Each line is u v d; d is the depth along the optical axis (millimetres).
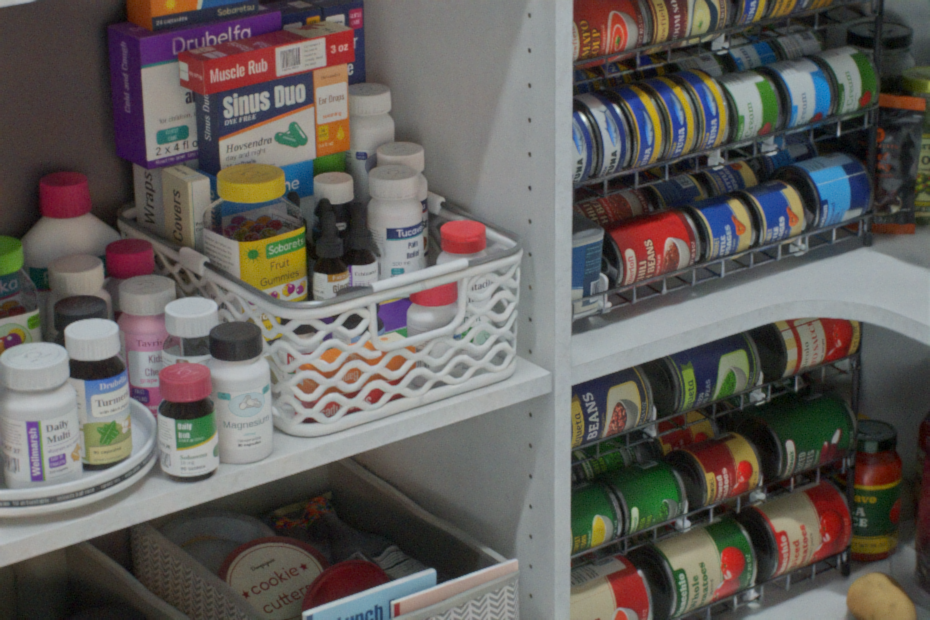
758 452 2512
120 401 1954
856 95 2390
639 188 2375
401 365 2103
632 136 2229
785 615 2544
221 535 2414
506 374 2171
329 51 2192
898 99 2472
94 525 1933
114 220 2275
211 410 2000
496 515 2322
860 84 2391
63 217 2152
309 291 2212
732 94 2302
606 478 2388
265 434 2016
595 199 2345
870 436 2616
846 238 2464
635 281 2289
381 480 2414
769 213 2373
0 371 1959
